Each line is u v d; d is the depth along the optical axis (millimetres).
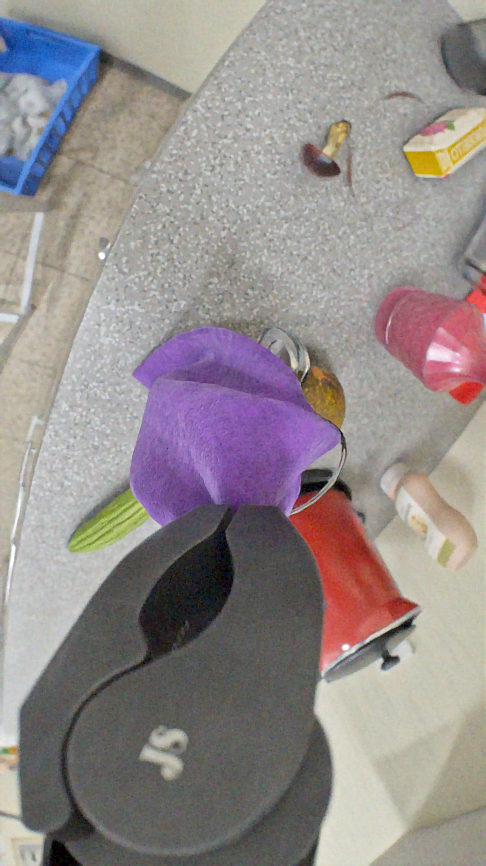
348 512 397
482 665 388
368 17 145
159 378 227
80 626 79
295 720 53
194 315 276
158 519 180
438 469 561
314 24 149
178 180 210
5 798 2315
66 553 381
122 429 314
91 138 744
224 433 164
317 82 183
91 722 54
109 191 859
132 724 54
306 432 167
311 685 59
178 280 255
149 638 86
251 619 78
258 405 166
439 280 333
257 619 77
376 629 286
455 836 221
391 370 386
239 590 87
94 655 71
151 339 275
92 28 422
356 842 379
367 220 269
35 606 423
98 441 312
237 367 218
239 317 290
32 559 369
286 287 287
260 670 65
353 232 273
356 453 452
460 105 209
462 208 285
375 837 360
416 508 434
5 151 639
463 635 434
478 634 414
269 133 204
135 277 242
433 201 273
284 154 217
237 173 218
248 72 170
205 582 119
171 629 102
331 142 203
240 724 53
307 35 155
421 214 278
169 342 268
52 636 482
